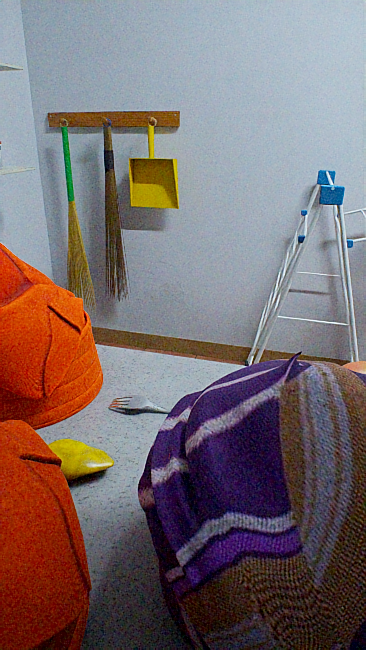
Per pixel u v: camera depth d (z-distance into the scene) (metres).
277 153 1.783
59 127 1.996
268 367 0.277
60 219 2.198
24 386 0.408
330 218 1.832
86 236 2.198
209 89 1.752
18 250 2.033
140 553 0.310
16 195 1.966
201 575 0.200
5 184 1.882
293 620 0.198
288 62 1.633
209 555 0.200
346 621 0.198
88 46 1.809
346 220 1.817
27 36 1.860
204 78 1.739
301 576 0.200
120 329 2.382
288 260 1.912
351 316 1.392
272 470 0.218
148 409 0.471
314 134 1.714
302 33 1.580
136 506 0.349
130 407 0.460
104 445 0.417
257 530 0.204
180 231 2.046
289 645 0.198
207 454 0.221
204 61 1.713
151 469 0.236
